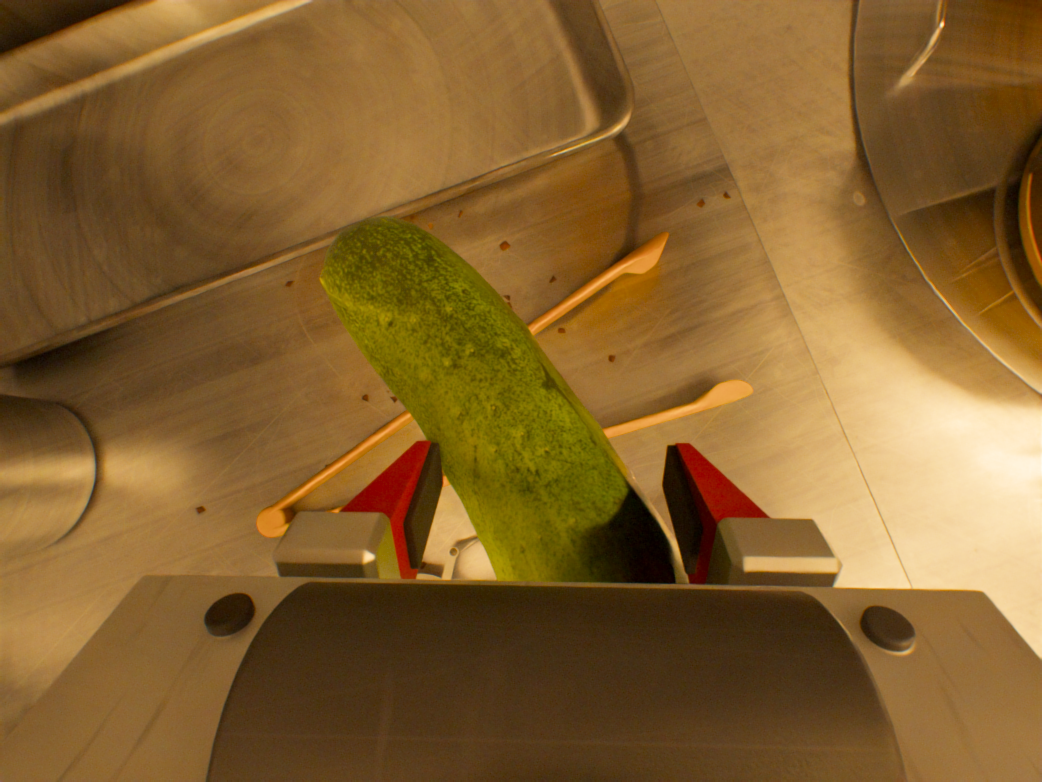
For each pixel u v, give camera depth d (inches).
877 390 14.10
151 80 14.43
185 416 13.18
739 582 3.43
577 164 13.13
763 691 2.00
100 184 14.16
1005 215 14.24
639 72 13.30
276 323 13.28
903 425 13.93
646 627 2.23
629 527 4.73
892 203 14.54
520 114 13.37
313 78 14.01
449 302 5.21
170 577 3.18
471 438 5.06
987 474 13.61
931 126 14.72
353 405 12.85
